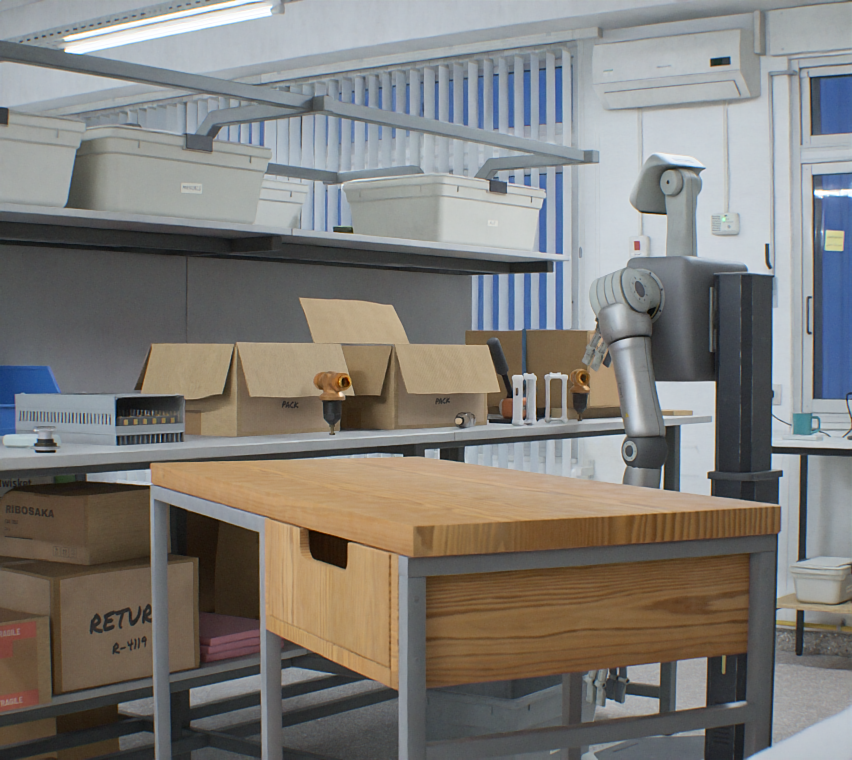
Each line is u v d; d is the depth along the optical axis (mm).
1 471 2892
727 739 3333
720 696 3345
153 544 2609
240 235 3973
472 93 6934
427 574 1707
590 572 1826
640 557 1826
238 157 3839
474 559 1732
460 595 1753
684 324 3331
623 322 3267
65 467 3018
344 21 7077
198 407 3452
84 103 8509
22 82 8499
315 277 4623
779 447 5708
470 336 4592
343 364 3659
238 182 3858
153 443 3108
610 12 6259
